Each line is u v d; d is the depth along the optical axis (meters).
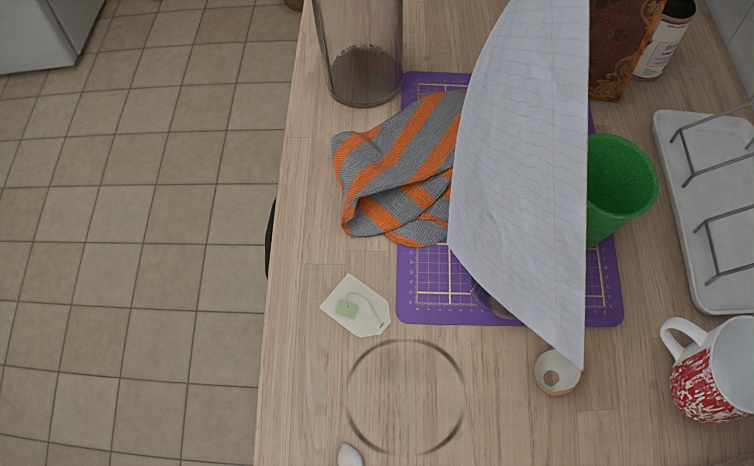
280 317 0.500
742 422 0.455
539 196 0.318
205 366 1.381
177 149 1.671
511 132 0.331
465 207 0.450
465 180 0.443
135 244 1.528
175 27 1.914
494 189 0.376
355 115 0.599
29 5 1.499
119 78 1.807
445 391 0.473
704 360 0.399
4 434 1.272
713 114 0.588
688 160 0.545
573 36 0.249
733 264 0.521
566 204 0.295
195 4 1.969
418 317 0.499
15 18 1.540
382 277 0.518
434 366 0.482
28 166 1.649
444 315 0.500
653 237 0.539
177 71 1.815
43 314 1.428
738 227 0.540
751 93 0.621
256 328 1.428
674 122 0.596
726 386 0.464
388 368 0.481
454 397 0.470
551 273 0.331
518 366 0.482
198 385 1.359
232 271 1.496
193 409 1.332
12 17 1.534
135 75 1.811
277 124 1.711
